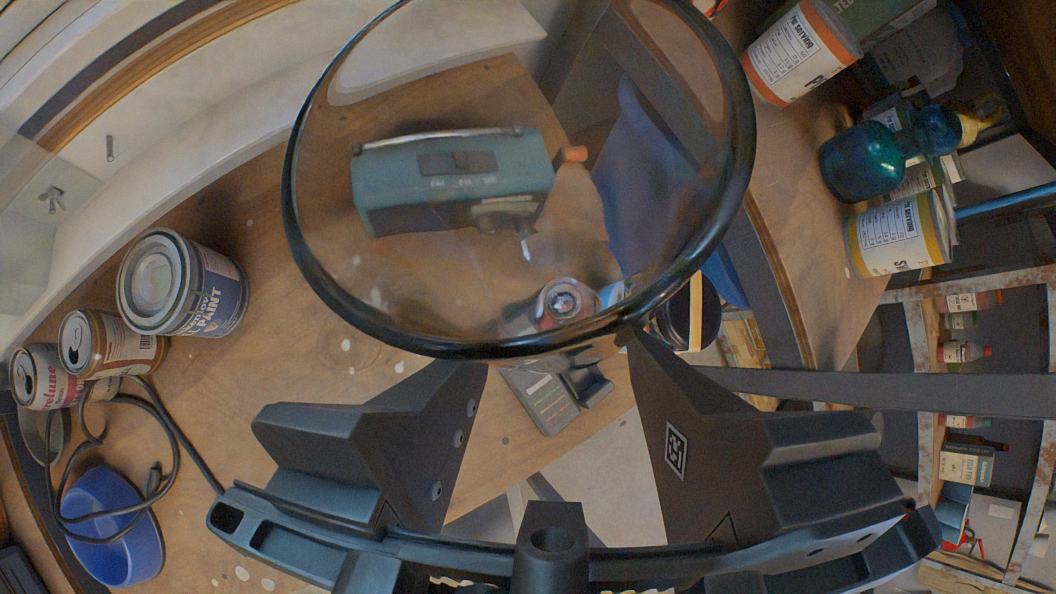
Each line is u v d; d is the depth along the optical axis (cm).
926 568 64.0
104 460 22.4
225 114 18.3
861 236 24.1
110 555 19.5
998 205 23.7
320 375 29.9
